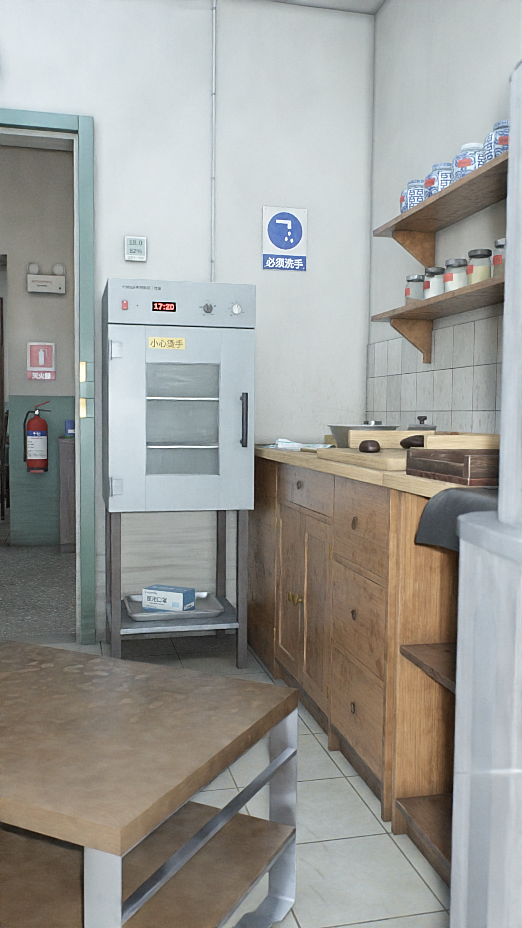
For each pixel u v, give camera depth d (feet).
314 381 11.775
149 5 10.885
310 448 9.774
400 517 5.992
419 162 10.159
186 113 11.094
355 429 8.869
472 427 8.815
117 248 10.998
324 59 11.494
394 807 6.134
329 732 7.668
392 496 6.182
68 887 4.538
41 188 18.790
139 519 11.312
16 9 10.500
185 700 4.942
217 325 9.616
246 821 5.292
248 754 7.586
